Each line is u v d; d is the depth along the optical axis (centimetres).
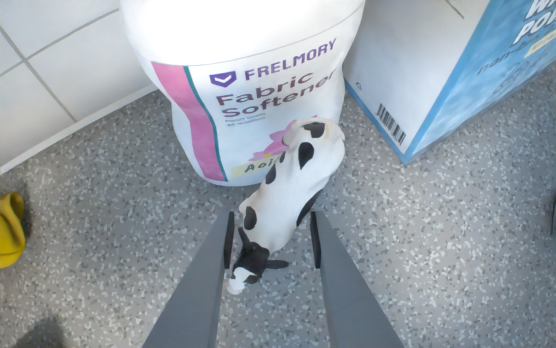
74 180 33.4
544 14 20.7
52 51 26.4
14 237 29.7
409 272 31.1
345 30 19.7
